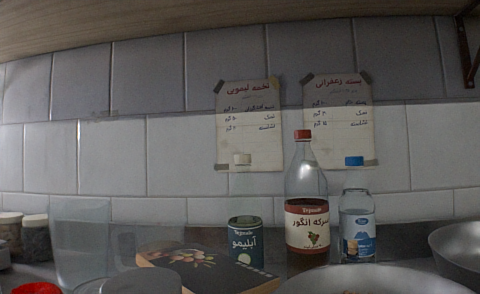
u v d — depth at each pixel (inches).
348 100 21.57
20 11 17.62
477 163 19.69
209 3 19.45
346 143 21.35
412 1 19.01
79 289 13.80
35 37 22.32
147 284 4.66
